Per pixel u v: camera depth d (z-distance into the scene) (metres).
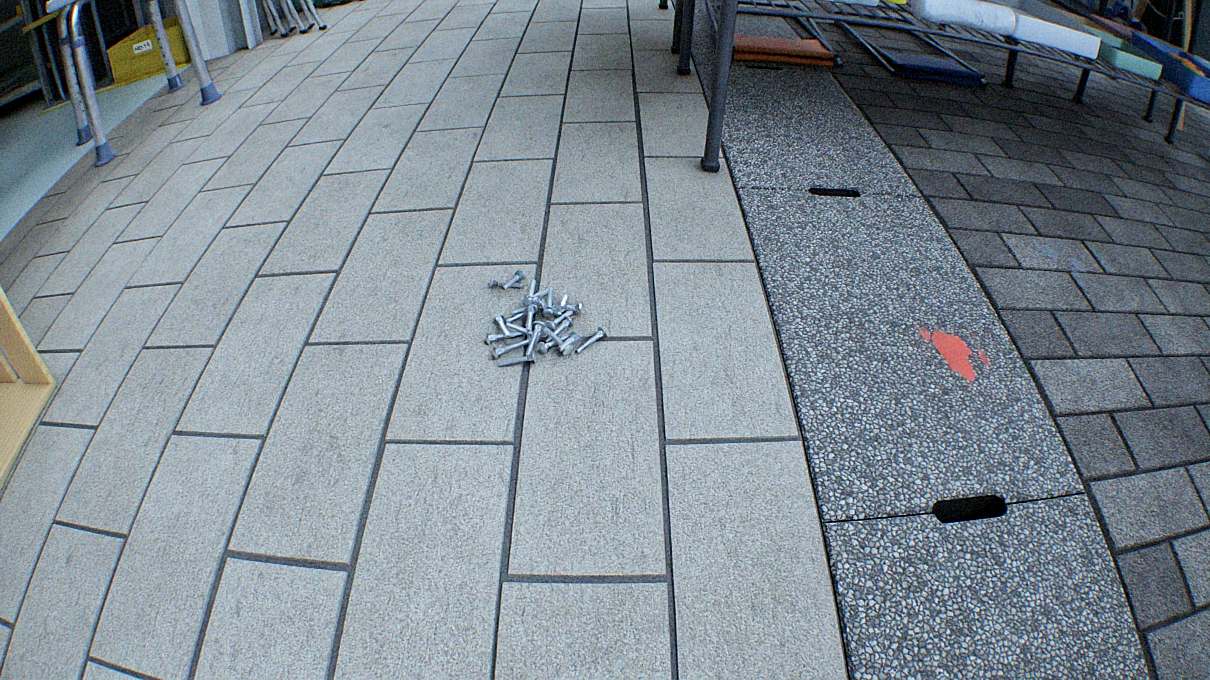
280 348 0.789
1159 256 0.944
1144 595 0.494
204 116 1.463
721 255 0.907
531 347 0.768
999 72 1.632
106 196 1.183
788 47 1.525
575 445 0.676
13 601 0.487
